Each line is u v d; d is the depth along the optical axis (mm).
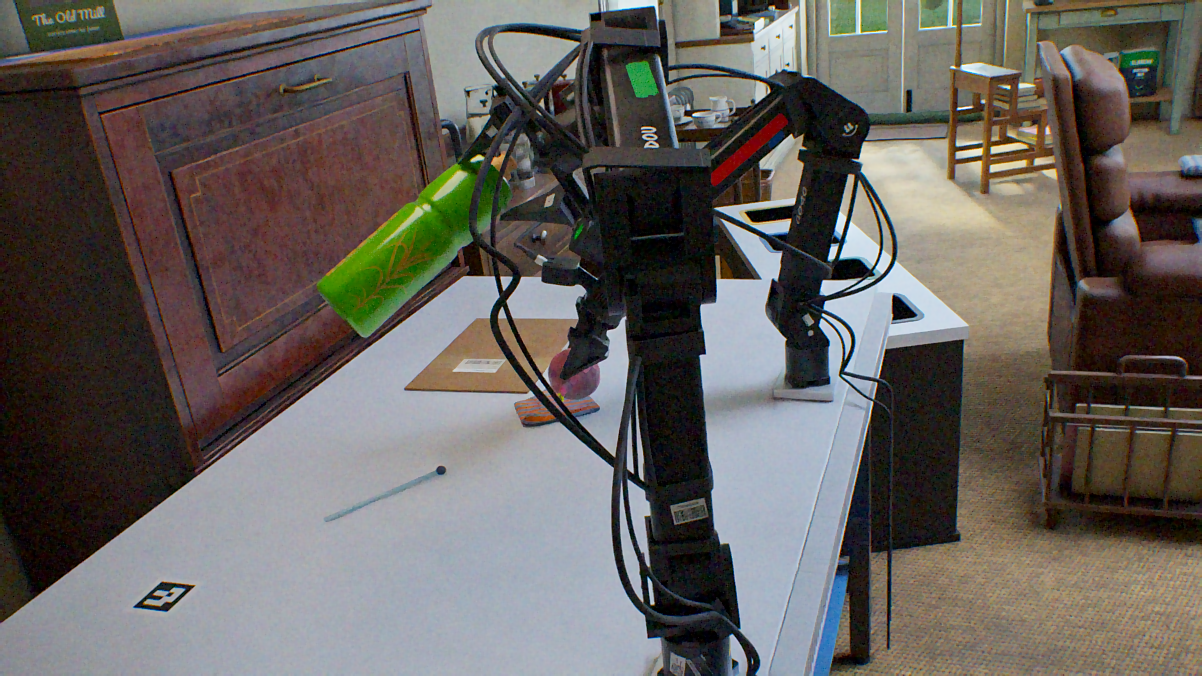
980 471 2731
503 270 2392
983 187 5148
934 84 6909
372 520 1223
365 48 1856
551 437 1373
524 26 867
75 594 1145
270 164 1617
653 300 764
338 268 991
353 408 1534
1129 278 2417
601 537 1134
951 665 2063
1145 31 6106
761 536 1102
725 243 3235
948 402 2304
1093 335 2487
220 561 1176
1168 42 6014
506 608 1033
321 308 1761
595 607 1019
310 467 1370
